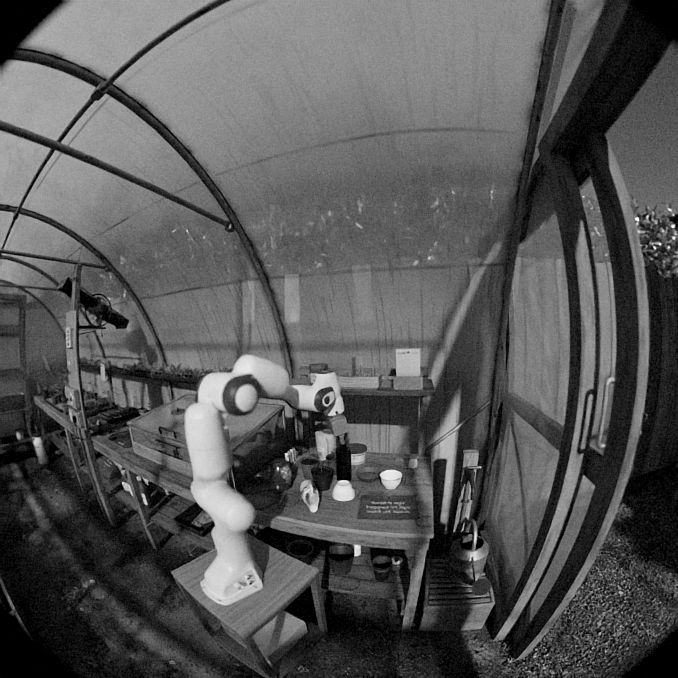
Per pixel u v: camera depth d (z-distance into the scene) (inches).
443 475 60.61
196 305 65.04
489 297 49.92
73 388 45.86
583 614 19.10
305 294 57.50
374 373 47.77
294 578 26.32
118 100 16.89
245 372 28.50
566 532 46.26
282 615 28.33
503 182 33.26
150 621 22.92
